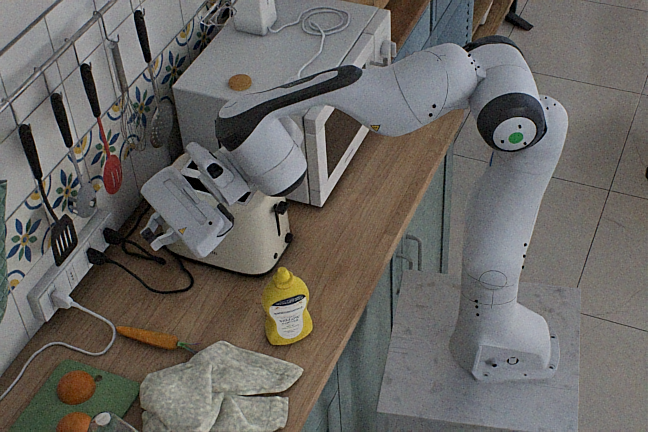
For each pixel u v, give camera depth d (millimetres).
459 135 3886
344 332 2101
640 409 2949
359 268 2230
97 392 2006
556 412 1983
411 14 2900
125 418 1968
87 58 2070
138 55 2249
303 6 2508
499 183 1743
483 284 1799
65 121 1939
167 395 1928
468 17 3536
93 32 2068
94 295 2206
